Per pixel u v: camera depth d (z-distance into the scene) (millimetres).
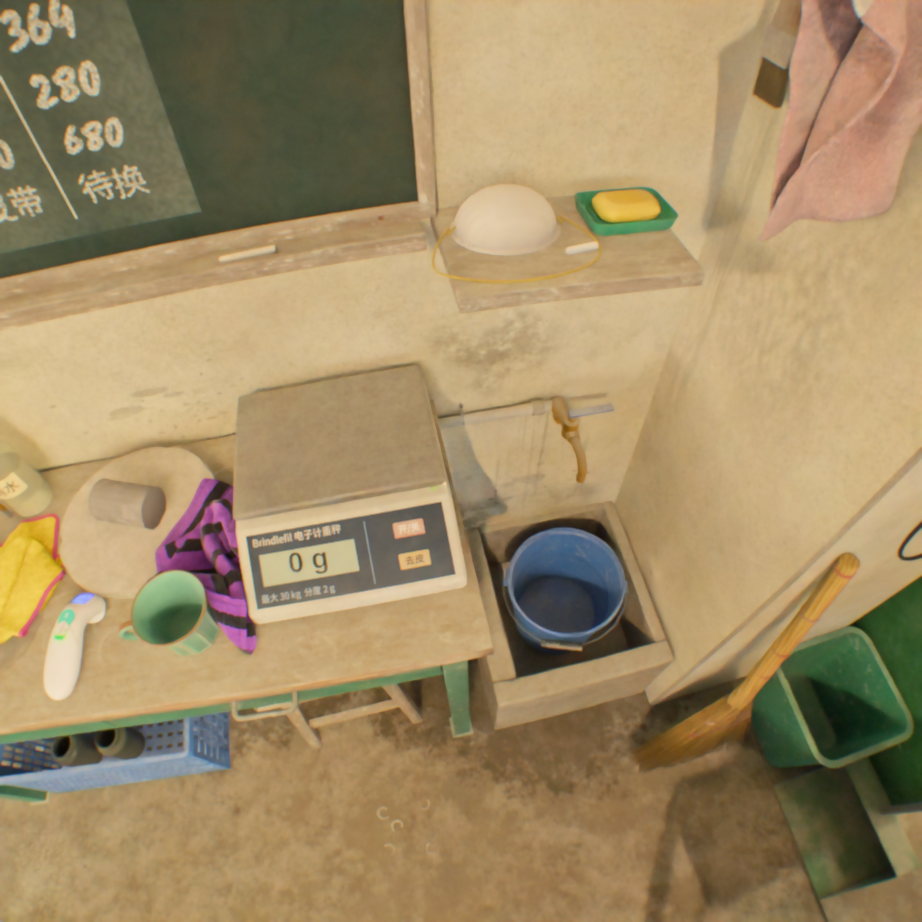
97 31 461
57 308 619
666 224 675
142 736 1343
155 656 725
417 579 753
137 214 614
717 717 1114
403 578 752
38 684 694
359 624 760
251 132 576
